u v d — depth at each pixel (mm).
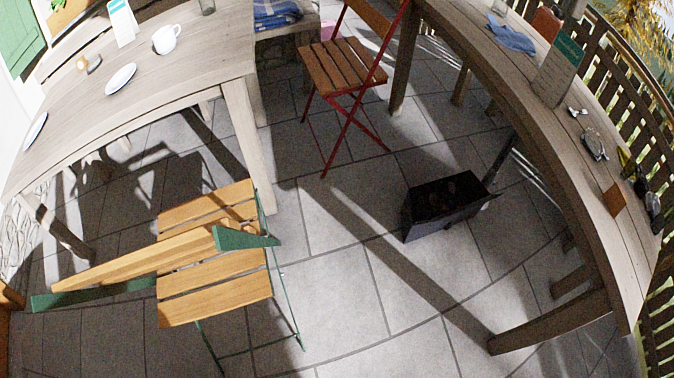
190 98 675
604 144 513
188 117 1598
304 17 1346
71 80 711
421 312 1010
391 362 912
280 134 1497
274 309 1013
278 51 1781
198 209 712
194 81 574
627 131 794
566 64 464
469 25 772
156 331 911
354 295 1051
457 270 1098
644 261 302
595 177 437
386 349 939
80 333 809
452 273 1092
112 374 757
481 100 1744
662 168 529
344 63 1084
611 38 960
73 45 933
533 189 1337
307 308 1021
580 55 412
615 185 360
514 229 1199
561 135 503
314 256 1135
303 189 1308
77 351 753
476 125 1592
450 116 1620
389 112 1602
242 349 921
